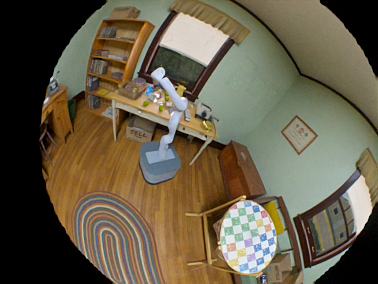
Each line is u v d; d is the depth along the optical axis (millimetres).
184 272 442
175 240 748
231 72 1375
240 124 2099
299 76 1411
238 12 672
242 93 1640
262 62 1271
